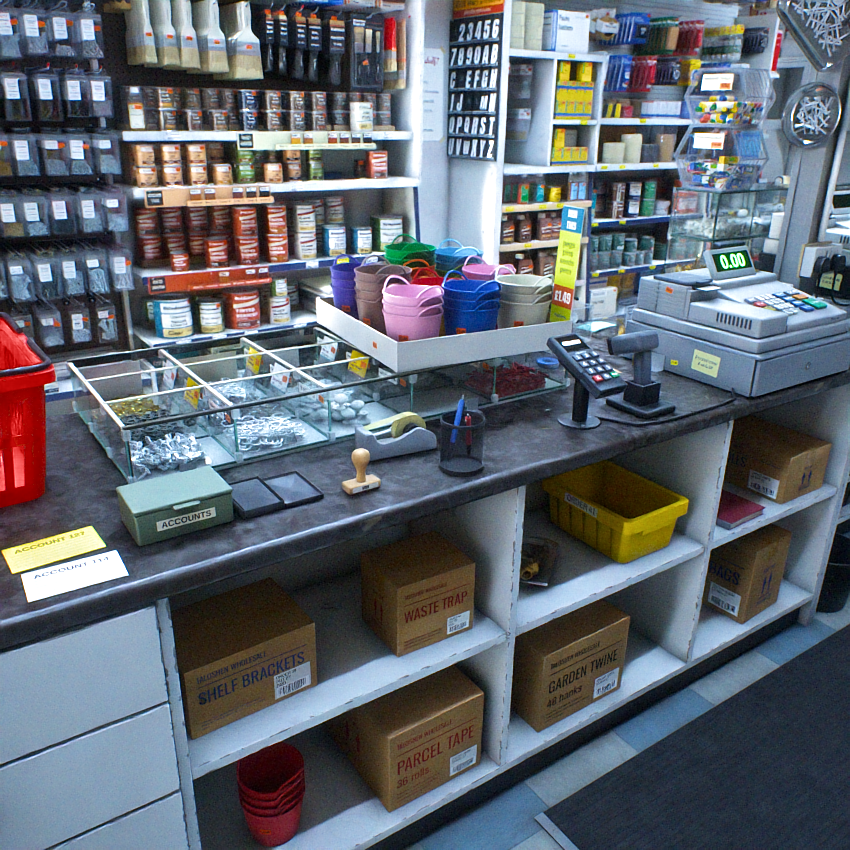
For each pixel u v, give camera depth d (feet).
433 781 5.416
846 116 7.222
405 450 4.826
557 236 13.430
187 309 10.310
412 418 4.846
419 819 5.466
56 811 3.625
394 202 12.315
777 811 5.778
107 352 10.484
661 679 6.579
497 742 5.599
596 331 7.706
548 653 5.726
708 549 6.325
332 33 10.417
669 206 16.111
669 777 6.056
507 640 5.228
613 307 14.674
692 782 6.014
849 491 9.436
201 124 9.864
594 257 14.102
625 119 13.676
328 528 3.996
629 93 14.851
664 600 6.808
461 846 5.478
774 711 6.754
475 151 12.443
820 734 6.503
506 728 5.536
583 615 6.169
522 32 11.758
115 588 3.453
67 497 4.249
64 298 10.368
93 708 3.560
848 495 9.457
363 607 5.264
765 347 5.841
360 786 5.466
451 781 5.518
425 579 4.850
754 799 5.877
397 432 4.829
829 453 7.340
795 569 7.889
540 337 5.608
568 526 6.423
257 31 10.107
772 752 6.311
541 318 5.660
